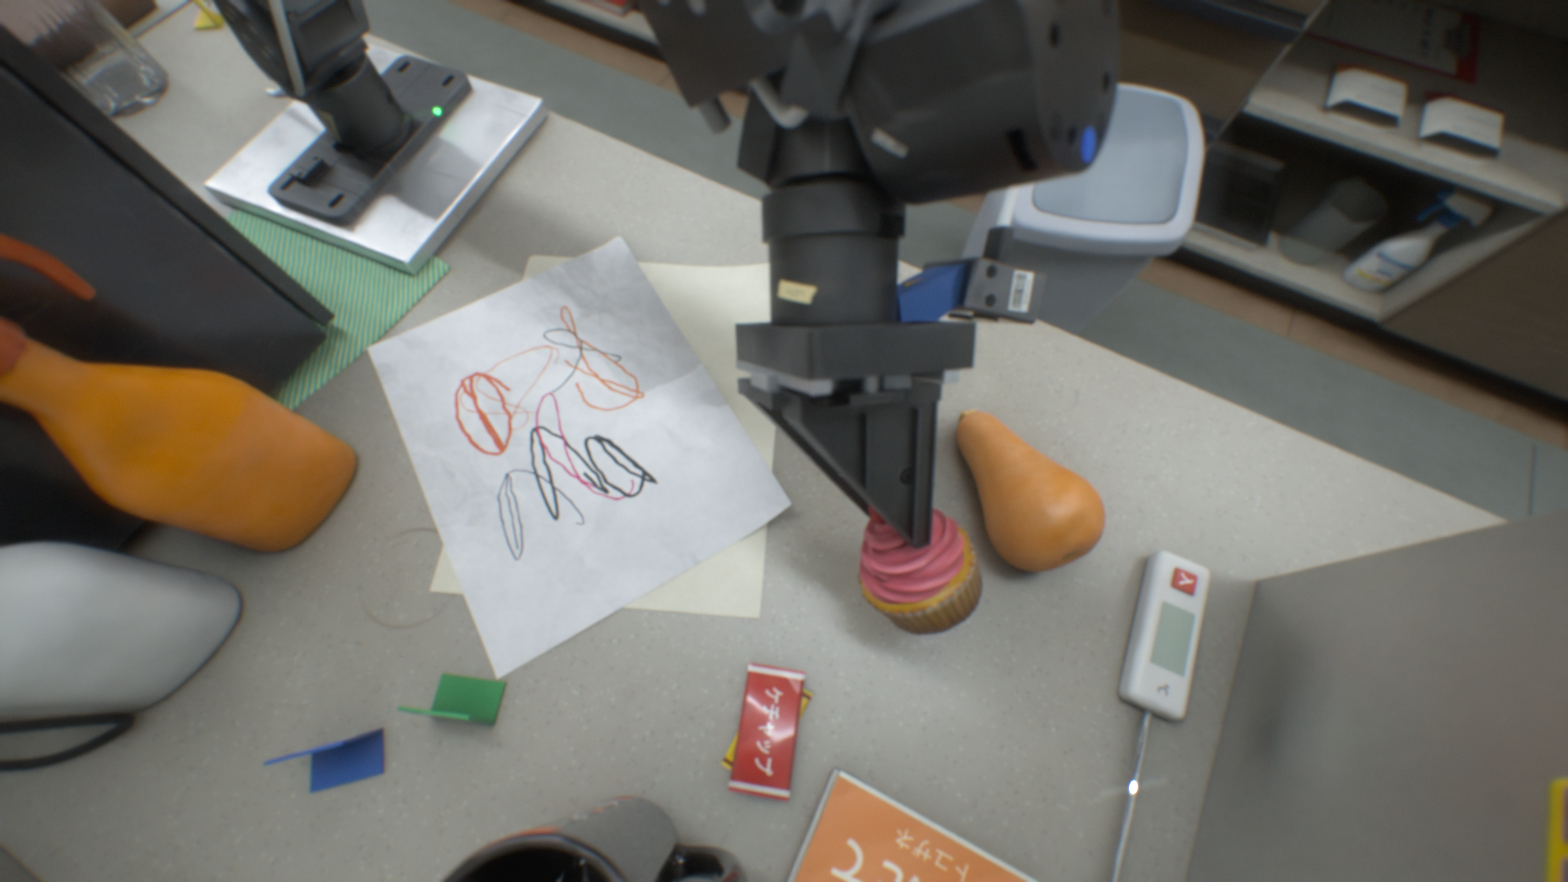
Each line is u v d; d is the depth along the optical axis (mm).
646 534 390
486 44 1764
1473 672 237
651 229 492
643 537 390
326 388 432
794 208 222
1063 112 166
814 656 363
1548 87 1100
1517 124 1061
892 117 184
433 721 348
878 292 232
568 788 335
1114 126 935
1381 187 1432
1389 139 1045
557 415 423
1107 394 435
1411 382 1338
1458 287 1153
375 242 462
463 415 424
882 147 192
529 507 397
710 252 483
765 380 242
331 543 388
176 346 346
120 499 291
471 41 1769
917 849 312
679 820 329
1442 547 274
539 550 386
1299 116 1066
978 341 452
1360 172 1450
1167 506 402
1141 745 336
